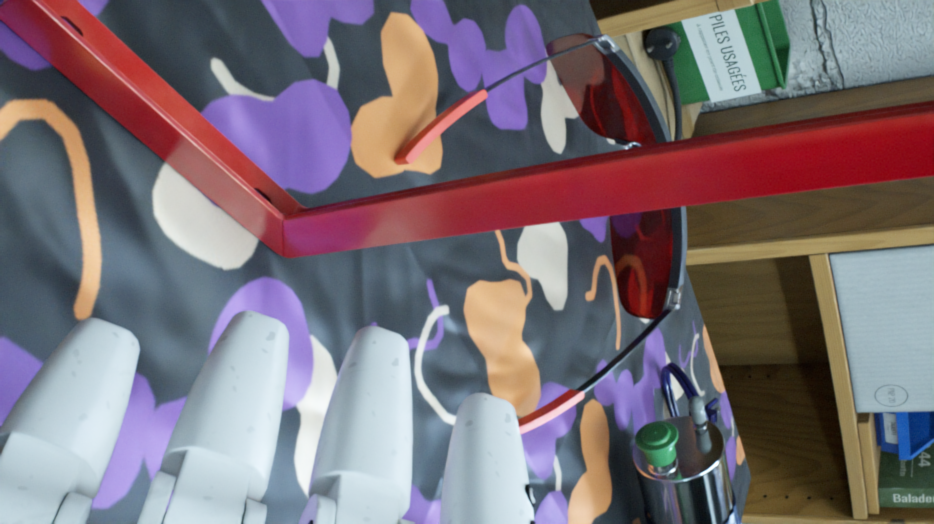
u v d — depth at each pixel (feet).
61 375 0.277
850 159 0.407
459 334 0.961
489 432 0.373
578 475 1.199
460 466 0.356
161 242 0.617
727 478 1.236
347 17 0.831
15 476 0.239
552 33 1.251
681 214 1.234
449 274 0.954
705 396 1.768
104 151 0.577
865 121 0.379
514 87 1.128
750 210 2.454
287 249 0.705
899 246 2.096
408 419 0.358
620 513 1.323
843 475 3.145
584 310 1.259
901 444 2.720
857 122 0.382
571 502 1.173
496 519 0.329
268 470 0.304
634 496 1.379
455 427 0.389
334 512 0.293
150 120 0.571
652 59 2.629
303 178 0.760
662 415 1.523
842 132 0.391
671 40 2.509
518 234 1.101
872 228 2.095
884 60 2.700
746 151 0.428
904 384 2.403
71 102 0.553
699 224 2.522
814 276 2.278
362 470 0.316
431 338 0.913
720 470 1.205
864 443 2.666
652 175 0.472
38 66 0.530
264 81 0.725
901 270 2.130
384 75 0.878
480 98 0.933
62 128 0.546
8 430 0.250
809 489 3.176
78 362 0.287
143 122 0.576
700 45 2.564
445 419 0.922
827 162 0.415
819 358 3.736
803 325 3.648
